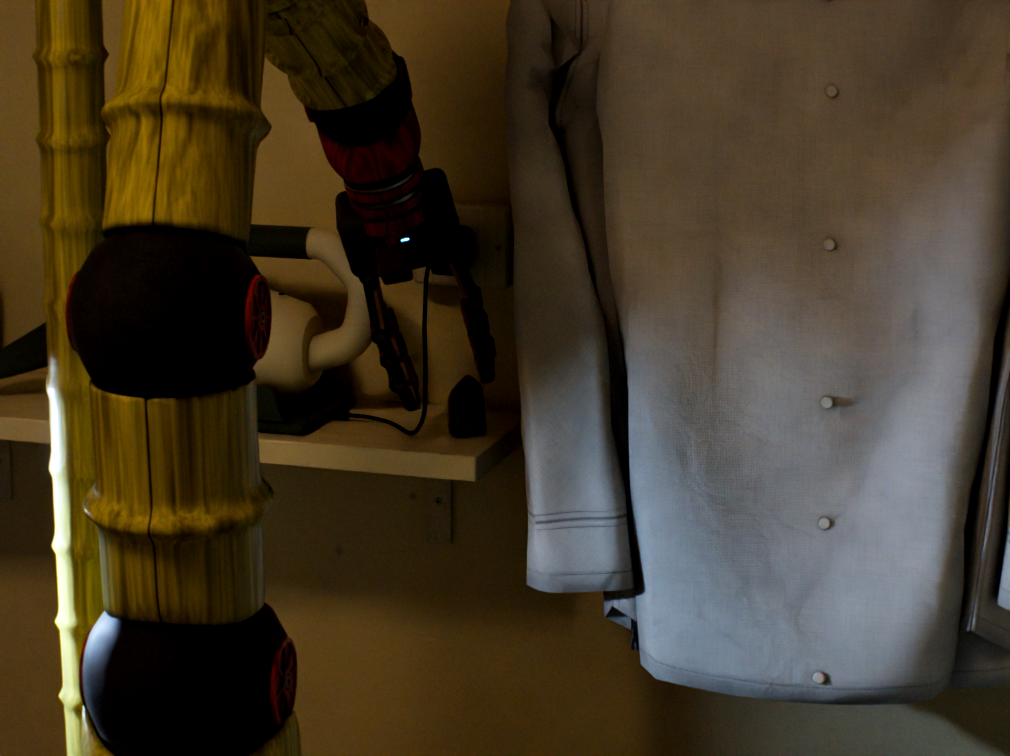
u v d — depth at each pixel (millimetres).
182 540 1253
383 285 2012
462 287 1818
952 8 1639
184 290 1219
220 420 1250
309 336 1934
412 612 2067
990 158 1627
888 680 1735
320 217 2018
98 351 1231
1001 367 1667
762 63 1701
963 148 1651
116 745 1296
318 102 1642
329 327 2037
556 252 1739
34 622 2199
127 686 1275
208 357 1229
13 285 2131
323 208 2016
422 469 1849
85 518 1472
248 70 1272
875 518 1726
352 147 1720
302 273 2035
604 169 1715
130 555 1265
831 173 1707
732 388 1735
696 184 1700
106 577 1288
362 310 1910
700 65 1687
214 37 1257
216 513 1257
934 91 1668
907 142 1682
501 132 1950
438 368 2012
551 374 1764
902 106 1680
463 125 1959
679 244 1711
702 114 1690
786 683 1756
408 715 2090
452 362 2006
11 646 2214
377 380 2032
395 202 1740
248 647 1287
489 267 1946
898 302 1699
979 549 1698
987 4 1635
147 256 1226
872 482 1725
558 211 1734
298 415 1930
